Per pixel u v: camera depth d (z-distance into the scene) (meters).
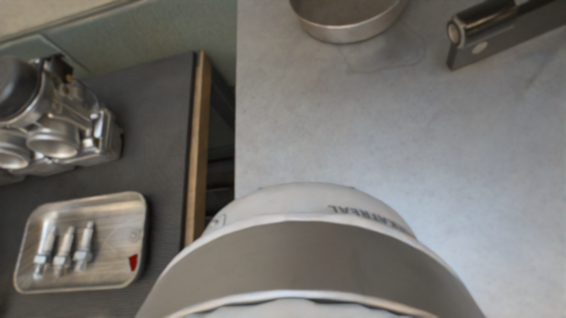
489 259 0.230
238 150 0.319
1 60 0.357
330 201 0.097
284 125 0.313
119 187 0.459
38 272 0.426
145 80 0.516
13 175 0.499
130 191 0.451
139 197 0.420
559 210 0.228
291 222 0.060
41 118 0.381
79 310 0.411
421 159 0.267
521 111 0.257
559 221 0.226
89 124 0.432
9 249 0.479
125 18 0.474
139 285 0.399
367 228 0.060
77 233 0.448
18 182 0.521
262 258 0.051
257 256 0.052
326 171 0.286
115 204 0.442
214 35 0.511
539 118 0.252
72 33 0.495
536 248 0.224
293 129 0.309
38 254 0.434
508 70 0.271
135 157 0.469
